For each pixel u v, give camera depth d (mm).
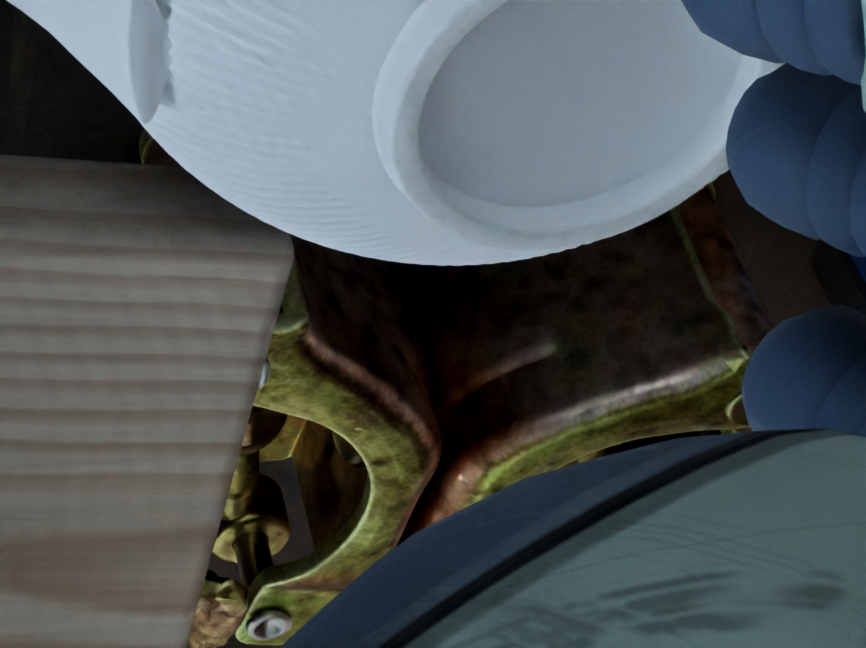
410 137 190
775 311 370
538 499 59
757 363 141
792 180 133
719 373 301
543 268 318
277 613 322
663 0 192
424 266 328
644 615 54
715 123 205
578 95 199
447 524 60
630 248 317
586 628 54
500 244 206
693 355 302
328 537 338
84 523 257
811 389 136
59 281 230
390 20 184
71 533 258
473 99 195
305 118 194
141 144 296
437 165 200
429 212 199
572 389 303
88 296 233
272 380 276
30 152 296
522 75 194
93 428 247
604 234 209
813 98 133
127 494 256
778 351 139
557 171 206
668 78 200
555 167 205
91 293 233
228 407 250
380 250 217
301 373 276
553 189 207
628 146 206
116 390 243
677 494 57
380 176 199
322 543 340
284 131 196
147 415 247
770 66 197
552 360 307
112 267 231
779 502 57
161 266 233
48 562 260
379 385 285
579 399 302
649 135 206
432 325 320
